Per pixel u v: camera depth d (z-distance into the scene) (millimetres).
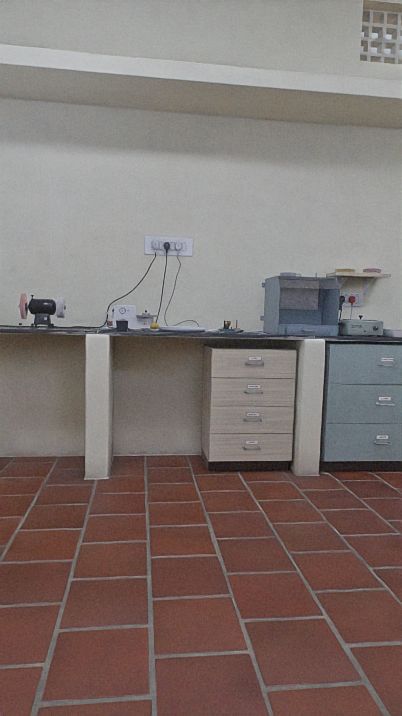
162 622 1445
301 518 2218
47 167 2900
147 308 3052
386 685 1224
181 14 2908
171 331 2796
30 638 1360
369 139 3118
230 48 2961
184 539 1978
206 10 2923
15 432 3028
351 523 2180
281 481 2716
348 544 1981
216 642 1363
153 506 2308
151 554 1849
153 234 3012
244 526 2116
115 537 1980
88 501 2348
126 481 2642
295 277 2919
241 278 3105
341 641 1386
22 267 2938
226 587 1639
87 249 2973
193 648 1336
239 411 2785
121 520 2144
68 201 2933
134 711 1122
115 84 2626
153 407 3118
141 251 3013
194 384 3135
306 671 1262
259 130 3029
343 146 3102
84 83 2625
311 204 3114
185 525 2115
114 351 3053
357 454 2872
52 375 3021
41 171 2898
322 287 3081
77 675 1227
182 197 3012
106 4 2853
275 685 1212
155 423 3129
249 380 2774
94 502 2338
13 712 1112
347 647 1362
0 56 2439
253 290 3122
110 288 3012
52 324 2830
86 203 2947
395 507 2382
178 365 3111
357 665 1293
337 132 3089
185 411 3145
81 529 2049
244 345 3089
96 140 2919
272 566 1785
